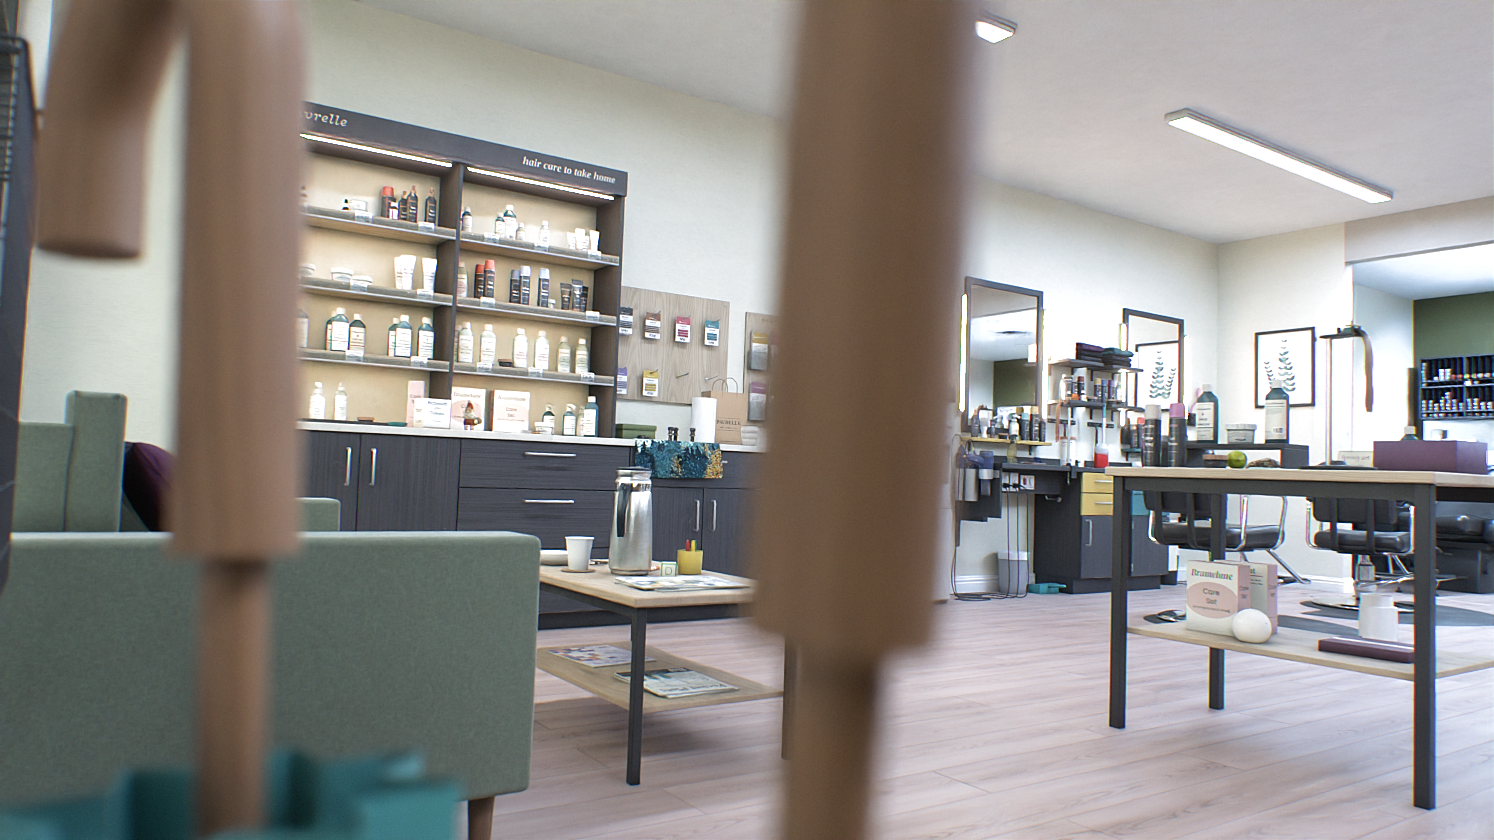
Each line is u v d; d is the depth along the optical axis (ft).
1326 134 18.570
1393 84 16.195
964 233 0.393
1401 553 19.952
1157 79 16.353
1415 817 7.367
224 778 0.666
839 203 0.383
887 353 0.378
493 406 15.165
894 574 0.377
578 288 15.695
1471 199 22.264
